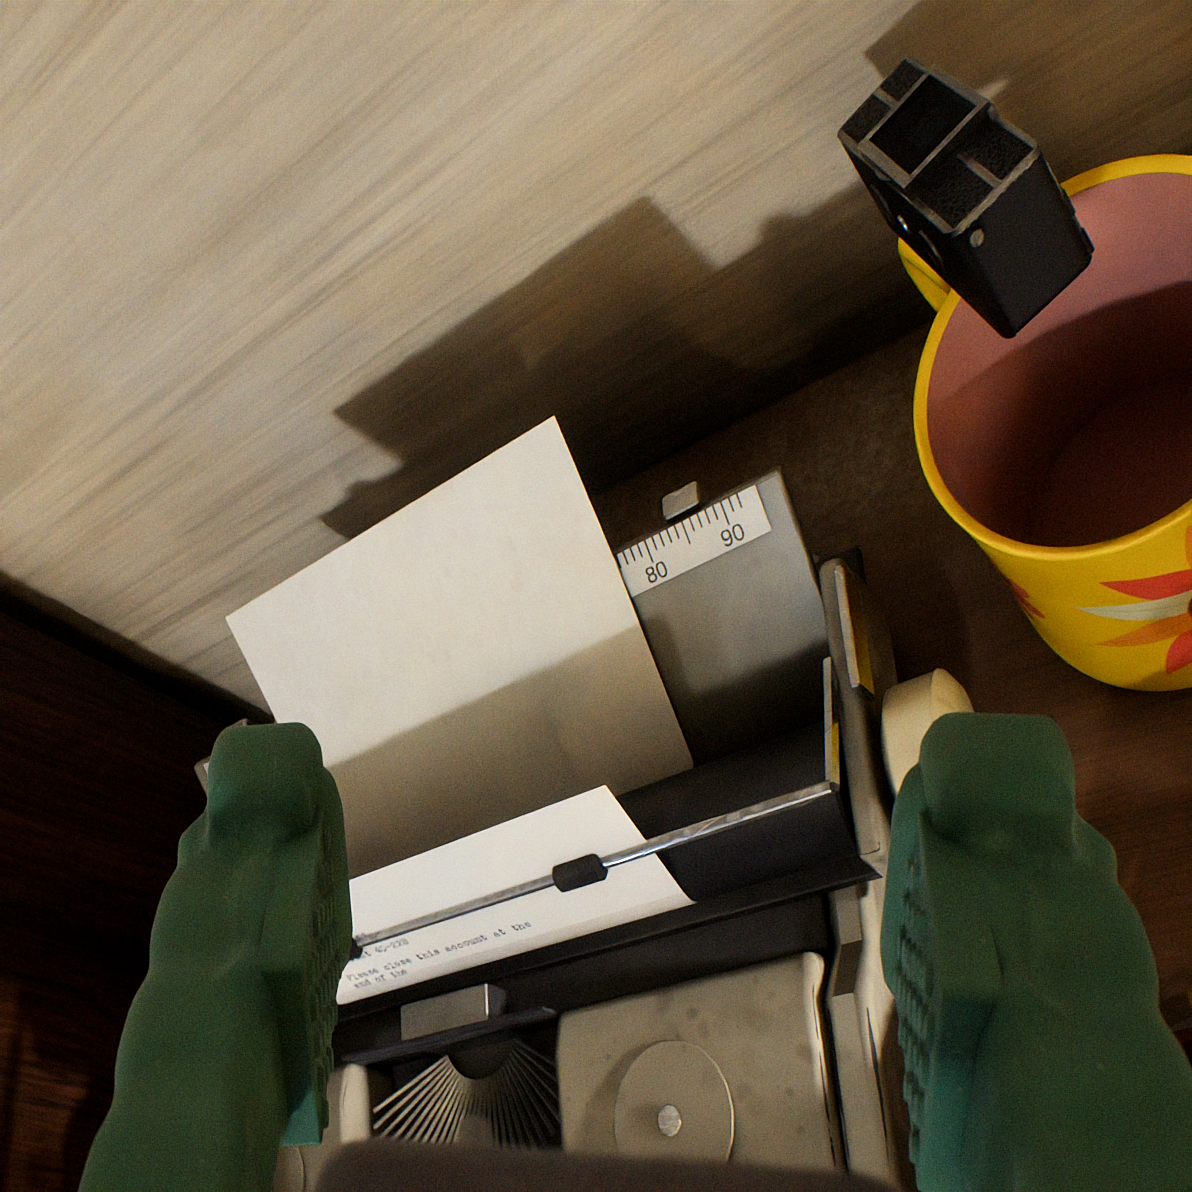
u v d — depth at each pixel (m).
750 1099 0.370
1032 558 0.324
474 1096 0.473
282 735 0.169
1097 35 0.386
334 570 0.448
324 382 0.529
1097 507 0.395
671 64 0.398
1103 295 0.363
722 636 0.388
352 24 0.389
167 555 0.643
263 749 0.167
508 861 0.395
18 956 0.624
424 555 0.427
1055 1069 0.118
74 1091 0.634
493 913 0.416
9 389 0.537
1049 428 0.398
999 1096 0.120
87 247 0.469
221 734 0.174
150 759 0.713
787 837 0.357
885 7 0.380
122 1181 0.124
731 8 0.381
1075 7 0.378
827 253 0.462
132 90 0.411
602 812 0.368
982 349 0.365
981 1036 0.126
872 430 0.467
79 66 0.404
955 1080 0.129
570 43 0.393
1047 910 0.135
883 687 0.362
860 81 0.402
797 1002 0.364
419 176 0.437
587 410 0.540
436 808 0.469
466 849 0.397
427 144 0.426
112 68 0.404
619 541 0.539
